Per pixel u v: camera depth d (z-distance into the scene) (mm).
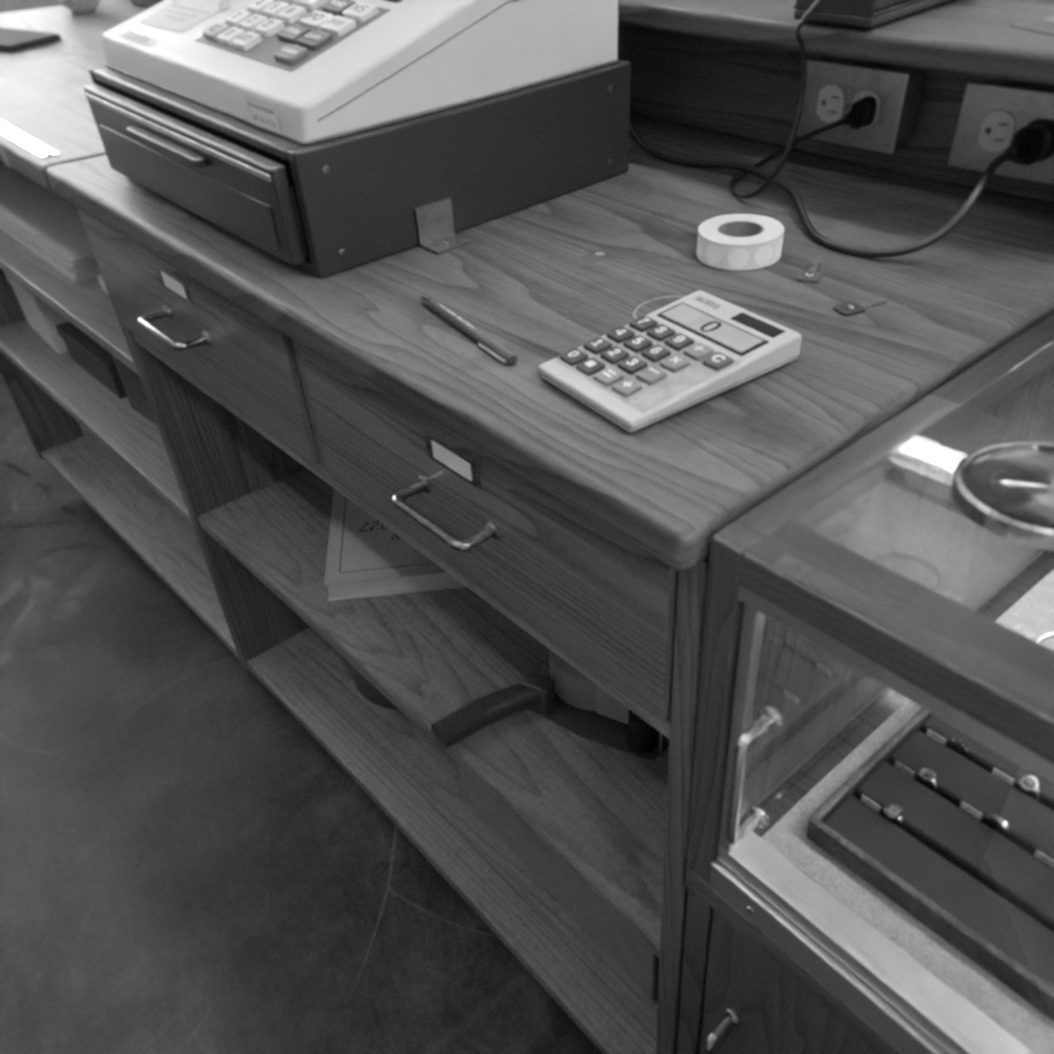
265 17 908
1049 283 769
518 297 799
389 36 825
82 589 1953
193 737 1632
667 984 883
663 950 857
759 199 954
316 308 795
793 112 1051
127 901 1400
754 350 663
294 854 1444
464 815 1351
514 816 1000
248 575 1534
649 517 554
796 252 847
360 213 839
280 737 1623
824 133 994
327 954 1321
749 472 583
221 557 1484
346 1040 1233
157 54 930
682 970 861
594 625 687
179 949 1338
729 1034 833
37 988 1309
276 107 803
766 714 582
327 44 844
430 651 1176
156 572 1831
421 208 875
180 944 1344
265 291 826
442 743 1030
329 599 1258
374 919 1356
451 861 1295
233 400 1048
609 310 772
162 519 1943
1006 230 858
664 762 1029
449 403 668
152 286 1073
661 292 795
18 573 2002
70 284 1505
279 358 900
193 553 1851
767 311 758
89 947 1349
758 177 1005
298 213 820
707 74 1111
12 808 1538
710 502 560
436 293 811
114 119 983
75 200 1074
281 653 1623
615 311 770
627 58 1185
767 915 687
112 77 982
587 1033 1126
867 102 934
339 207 823
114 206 1003
